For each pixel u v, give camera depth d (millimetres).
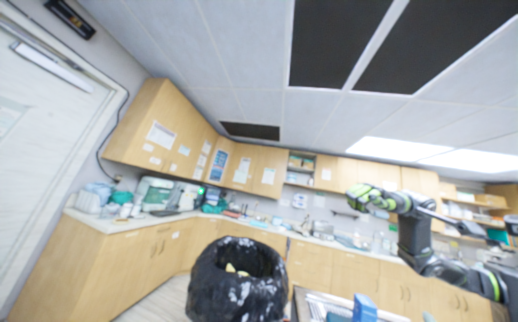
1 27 578
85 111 935
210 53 966
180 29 834
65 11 725
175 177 1875
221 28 787
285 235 1674
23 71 669
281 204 2407
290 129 1828
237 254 1009
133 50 1055
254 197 2524
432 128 1180
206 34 838
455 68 700
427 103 955
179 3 699
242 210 2464
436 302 1257
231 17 722
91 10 804
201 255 712
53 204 815
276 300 550
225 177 2388
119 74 1044
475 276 395
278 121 1700
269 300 540
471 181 2016
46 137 785
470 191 1978
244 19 720
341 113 1296
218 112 1782
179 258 1470
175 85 1402
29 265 755
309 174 2474
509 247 1529
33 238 753
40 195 796
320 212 2263
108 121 1036
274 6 641
